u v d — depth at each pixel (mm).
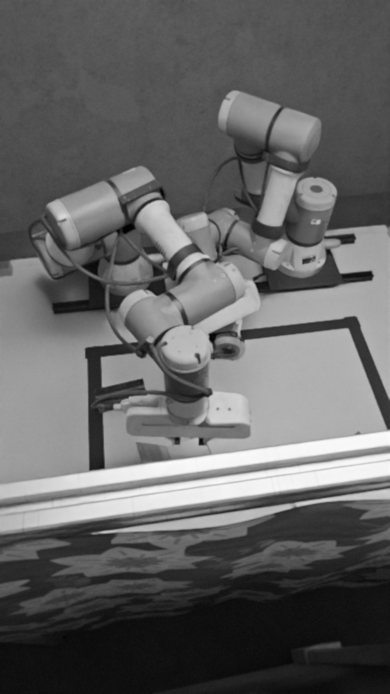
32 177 2031
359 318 1087
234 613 1368
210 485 277
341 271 1169
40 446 902
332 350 1036
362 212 2362
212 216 926
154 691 1263
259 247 903
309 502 837
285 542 364
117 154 2010
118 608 599
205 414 708
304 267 1095
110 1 1549
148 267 1077
